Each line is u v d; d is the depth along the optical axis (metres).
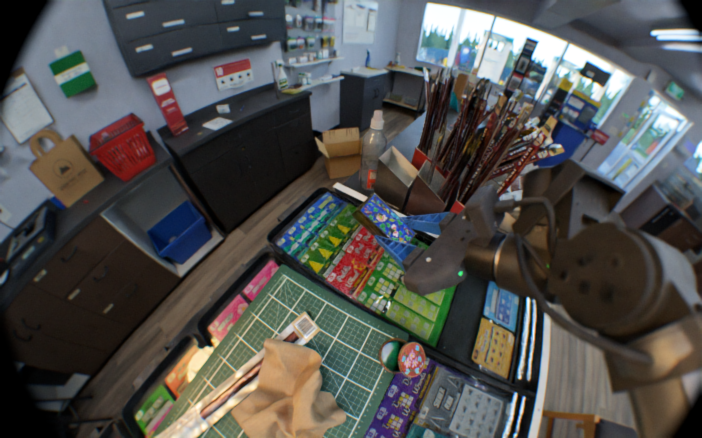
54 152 0.376
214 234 1.415
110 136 0.628
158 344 0.875
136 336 0.857
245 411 0.194
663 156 1.416
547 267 0.112
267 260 0.456
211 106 1.191
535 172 0.139
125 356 0.745
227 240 1.503
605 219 0.095
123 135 0.552
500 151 0.332
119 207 0.855
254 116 1.192
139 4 0.409
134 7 0.400
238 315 0.348
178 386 0.234
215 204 1.248
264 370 0.250
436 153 0.415
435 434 0.233
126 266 0.741
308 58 1.639
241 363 0.260
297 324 0.313
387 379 0.271
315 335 0.311
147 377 0.215
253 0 0.867
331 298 0.359
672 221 1.373
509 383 0.276
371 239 0.503
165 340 0.906
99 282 0.599
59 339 0.369
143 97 0.759
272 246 0.465
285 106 1.415
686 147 1.058
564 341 1.072
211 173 1.122
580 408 0.713
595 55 1.491
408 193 0.539
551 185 0.119
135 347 0.809
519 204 0.132
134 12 0.414
